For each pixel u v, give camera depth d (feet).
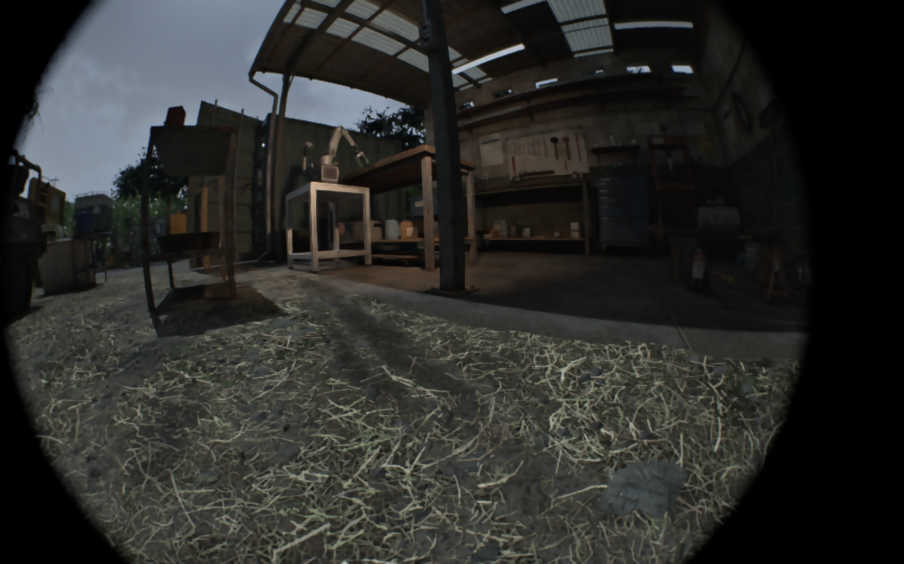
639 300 2.141
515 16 6.162
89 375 0.607
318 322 2.319
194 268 7.924
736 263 3.378
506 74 10.862
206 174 4.511
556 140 9.599
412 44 8.201
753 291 1.149
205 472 0.483
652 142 5.782
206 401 0.902
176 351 1.359
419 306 2.775
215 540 0.238
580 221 9.646
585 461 0.545
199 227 8.135
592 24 5.253
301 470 0.631
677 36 2.937
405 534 0.410
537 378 1.173
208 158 3.661
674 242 2.796
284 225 12.172
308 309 2.776
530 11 5.650
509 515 0.430
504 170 12.104
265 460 0.641
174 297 3.162
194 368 1.189
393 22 6.983
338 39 7.662
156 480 0.328
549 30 6.561
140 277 5.942
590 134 8.554
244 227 10.442
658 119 5.896
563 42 7.181
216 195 8.810
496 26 7.014
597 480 0.443
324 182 6.463
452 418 0.951
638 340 1.273
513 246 12.291
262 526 0.359
